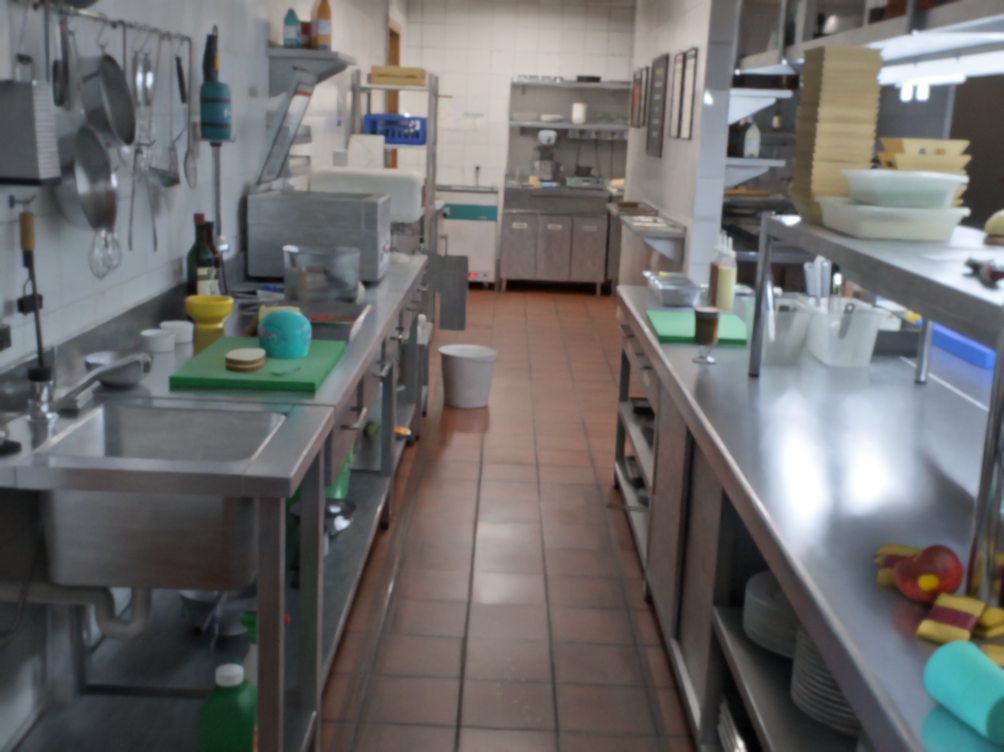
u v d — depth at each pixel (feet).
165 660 9.172
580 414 20.193
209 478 6.609
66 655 8.411
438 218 26.008
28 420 7.462
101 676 8.881
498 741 9.488
